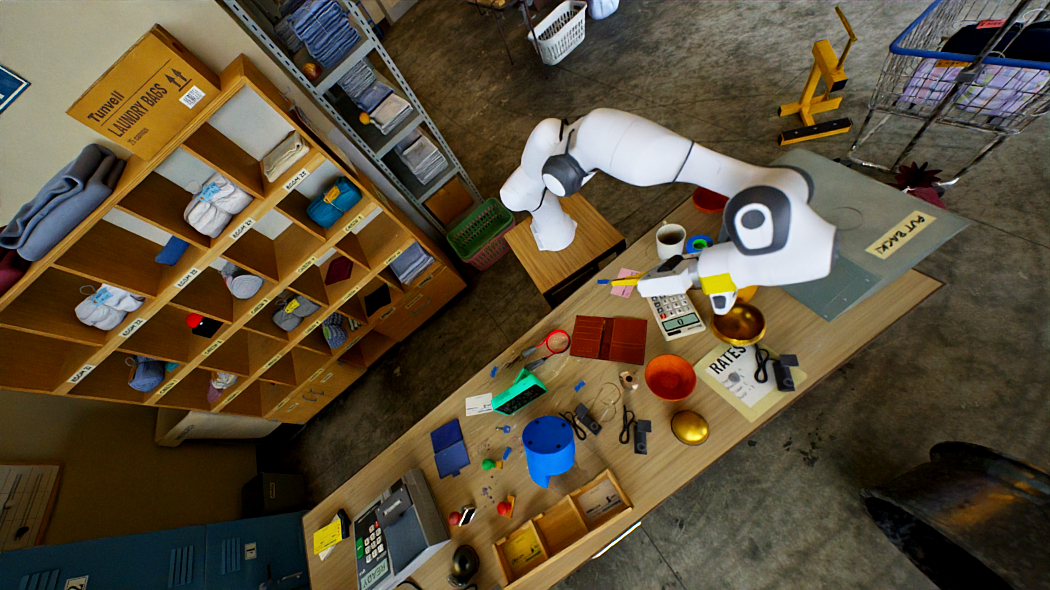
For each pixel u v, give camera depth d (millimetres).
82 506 1585
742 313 838
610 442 852
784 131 1939
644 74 2723
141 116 1086
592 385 933
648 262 1022
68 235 1191
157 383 1710
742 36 2461
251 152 1585
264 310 1943
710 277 578
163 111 1106
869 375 1377
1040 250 1326
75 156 1318
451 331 2401
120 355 1775
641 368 898
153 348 1604
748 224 494
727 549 1329
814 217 468
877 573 1150
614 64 2939
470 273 2571
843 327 757
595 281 1069
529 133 3019
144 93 1059
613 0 3215
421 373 2350
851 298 669
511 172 2888
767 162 1959
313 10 1531
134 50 998
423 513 888
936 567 1087
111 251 1397
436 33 5007
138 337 1582
